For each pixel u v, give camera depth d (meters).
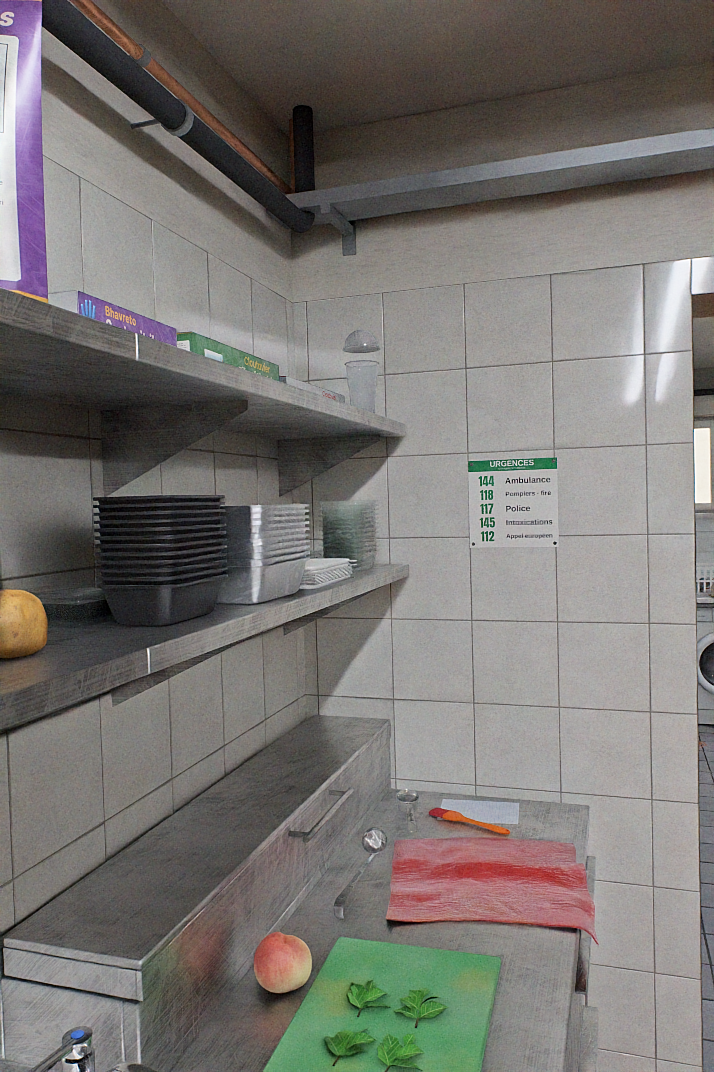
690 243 1.768
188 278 1.555
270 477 1.906
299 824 1.418
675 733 1.818
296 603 1.271
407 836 1.705
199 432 1.230
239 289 1.766
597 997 1.896
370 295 1.995
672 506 1.800
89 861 1.239
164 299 1.471
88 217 1.263
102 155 1.302
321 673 2.077
